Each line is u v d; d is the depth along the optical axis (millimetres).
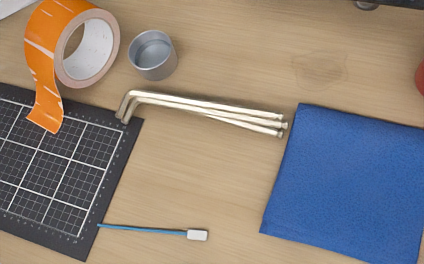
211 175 468
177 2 568
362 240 406
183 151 485
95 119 521
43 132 529
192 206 459
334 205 424
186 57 532
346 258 410
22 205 497
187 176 473
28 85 565
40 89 526
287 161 449
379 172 428
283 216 429
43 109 536
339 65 487
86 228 470
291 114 476
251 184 455
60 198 490
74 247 465
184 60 531
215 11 550
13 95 560
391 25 493
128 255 453
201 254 438
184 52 536
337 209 421
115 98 531
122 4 586
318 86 483
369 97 466
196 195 463
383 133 431
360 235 408
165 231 450
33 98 552
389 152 427
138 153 496
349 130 438
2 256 481
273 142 468
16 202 500
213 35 537
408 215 408
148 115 512
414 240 399
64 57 571
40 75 497
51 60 466
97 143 508
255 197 449
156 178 480
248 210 446
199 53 531
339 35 502
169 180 476
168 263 442
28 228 484
